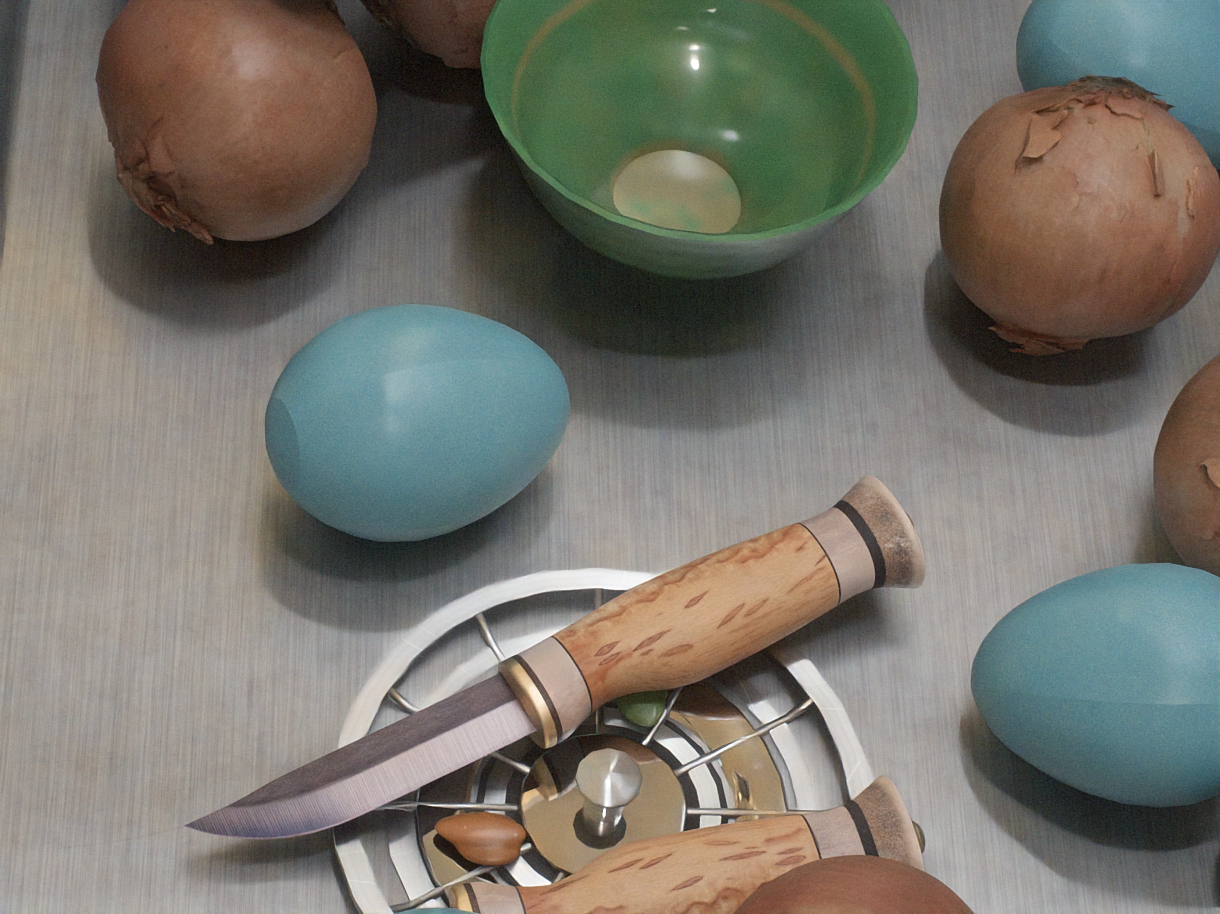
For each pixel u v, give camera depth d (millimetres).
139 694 759
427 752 740
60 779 744
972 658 789
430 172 862
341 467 749
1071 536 814
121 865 733
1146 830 766
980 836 760
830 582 767
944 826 761
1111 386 843
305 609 778
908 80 821
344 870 730
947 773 769
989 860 757
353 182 824
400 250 845
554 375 779
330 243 844
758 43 863
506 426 760
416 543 792
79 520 786
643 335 837
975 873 754
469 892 711
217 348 821
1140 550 813
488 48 812
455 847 740
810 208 839
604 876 713
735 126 864
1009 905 750
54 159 851
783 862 719
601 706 769
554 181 788
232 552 785
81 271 831
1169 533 785
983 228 809
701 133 866
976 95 899
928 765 770
